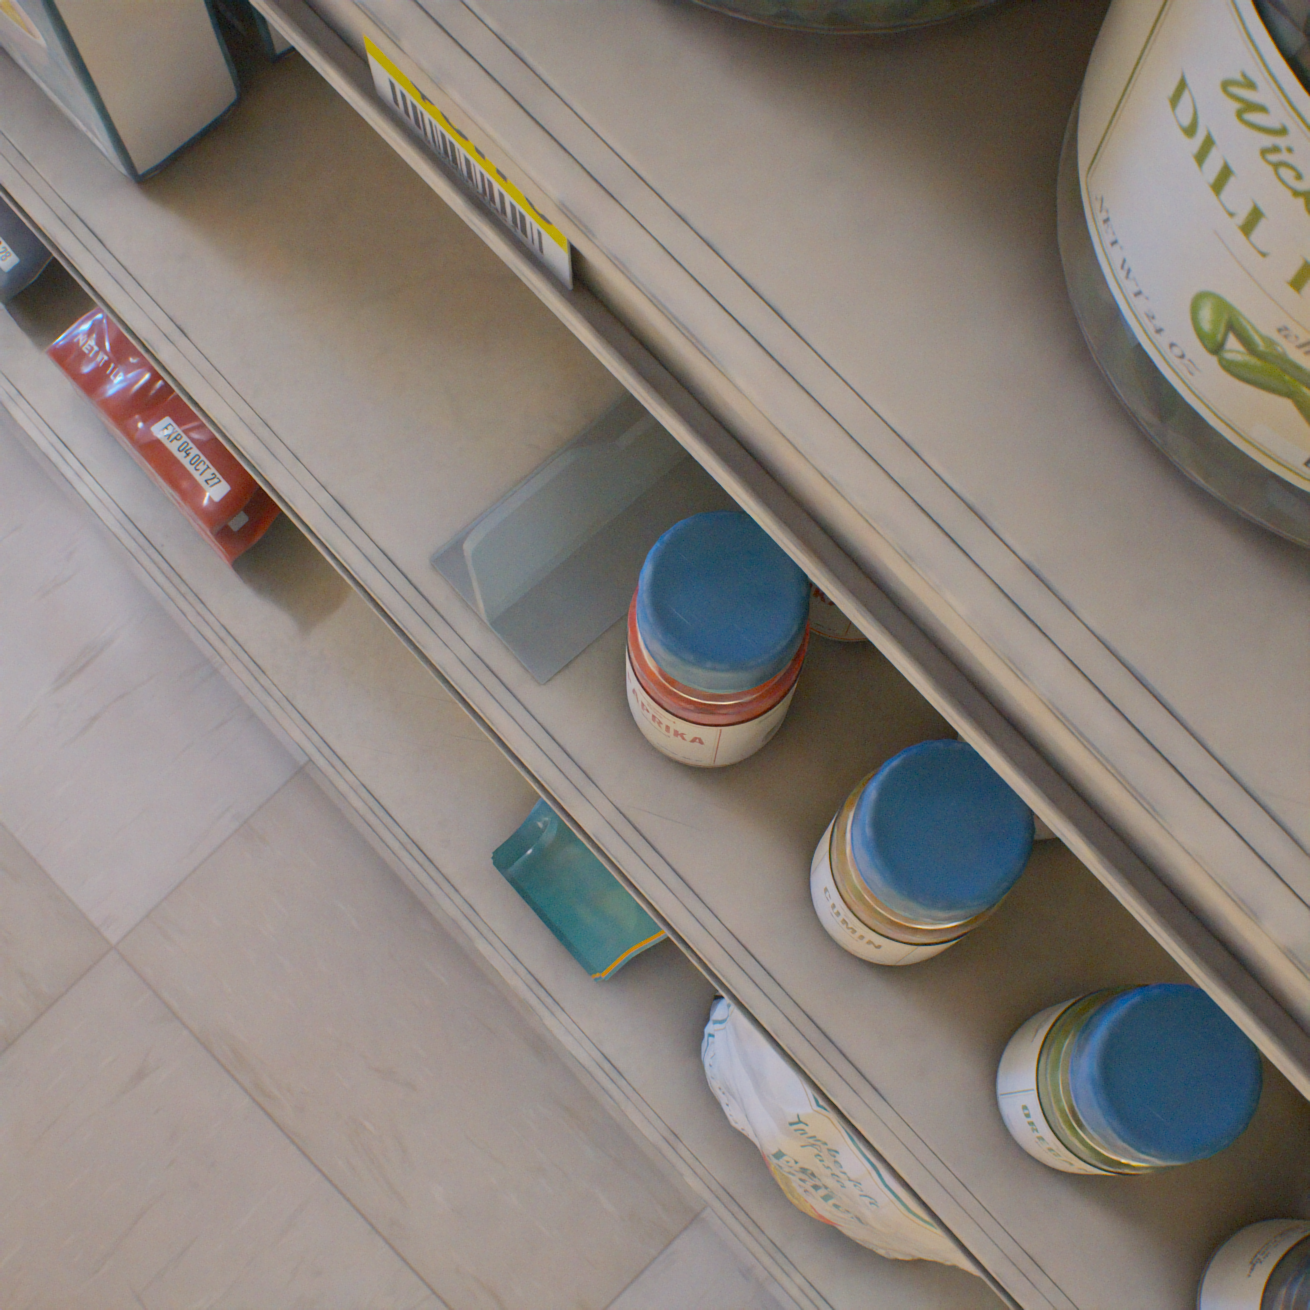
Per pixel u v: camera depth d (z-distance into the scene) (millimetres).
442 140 279
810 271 243
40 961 1027
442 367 582
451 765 900
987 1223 526
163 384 852
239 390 580
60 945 1029
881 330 241
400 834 892
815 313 242
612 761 554
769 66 250
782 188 246
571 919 808
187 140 592
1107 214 215
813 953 542
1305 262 180
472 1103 1011
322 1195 1000
